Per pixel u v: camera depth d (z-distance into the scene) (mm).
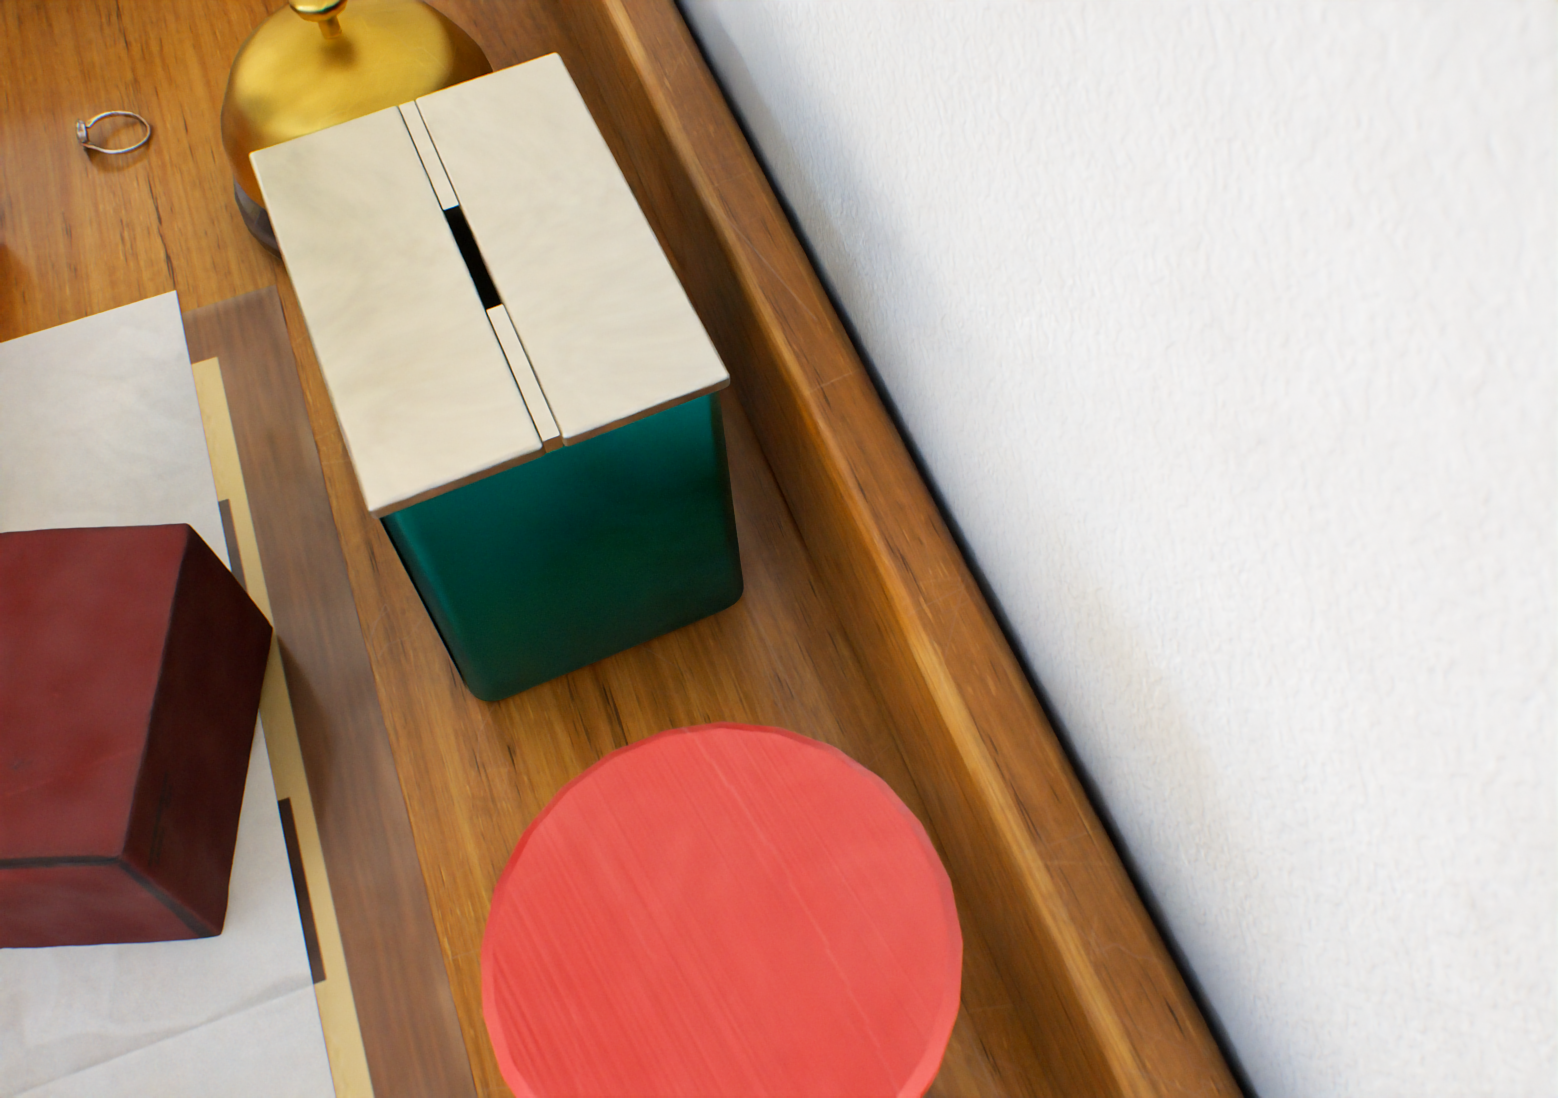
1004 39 194
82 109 458
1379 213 129
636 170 424
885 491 294
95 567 305
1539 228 111
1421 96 119
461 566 290
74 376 400
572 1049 177
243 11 479
